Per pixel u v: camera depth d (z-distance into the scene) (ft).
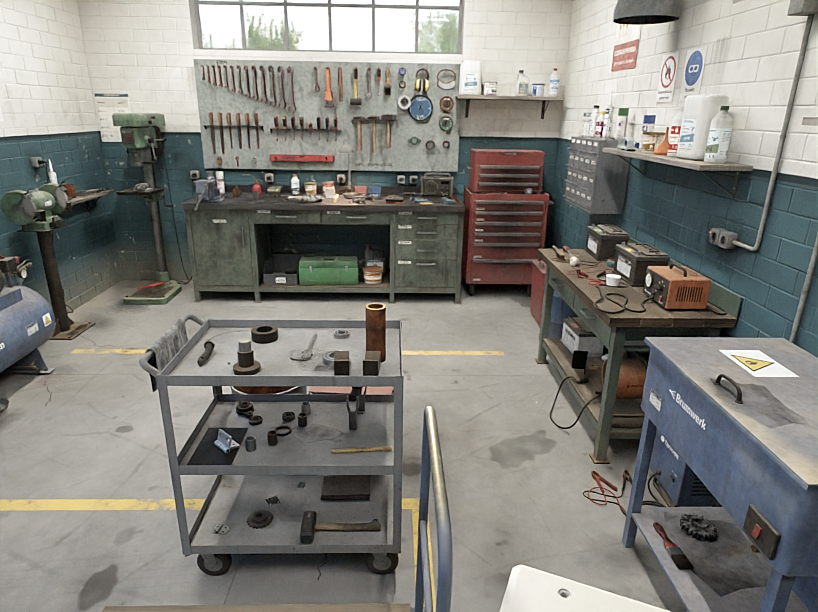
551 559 7.049
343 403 7.555
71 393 10.929
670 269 8.654
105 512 7.738
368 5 16.094
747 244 7.901
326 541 6.611
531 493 8.268
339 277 16.251
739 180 8.089
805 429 4.614
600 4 13.613
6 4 12.629
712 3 8.815
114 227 17.573
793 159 7.013
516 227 16.180
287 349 6.568
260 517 6.871
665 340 6.395
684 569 6.184
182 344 6.678
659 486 8.470
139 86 16.219
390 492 7.480
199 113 16.392
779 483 4.283
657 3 9.234
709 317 8.076
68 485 8.277
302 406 7.210
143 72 16.089
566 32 15.998
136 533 7.366
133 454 9.042
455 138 16.801
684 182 9.632
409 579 6.712
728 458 4.934
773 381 5.444
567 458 9.122
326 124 16.418
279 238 17.811
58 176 14.636
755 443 4.500
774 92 7.360
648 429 6.656
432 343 13.571
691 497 7.685
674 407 5.884
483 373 12.052
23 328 10.801
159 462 8.849
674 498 7.788
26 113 13.358
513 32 15.966
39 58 13.832
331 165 16.982
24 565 6.825
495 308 16.075
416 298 16.826
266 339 6.702
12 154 12.864
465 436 9.696
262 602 6.366
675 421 5.861
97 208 16.571
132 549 7.099
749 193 7.870
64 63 14.868
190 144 16.785
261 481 7.658
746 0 7.960
